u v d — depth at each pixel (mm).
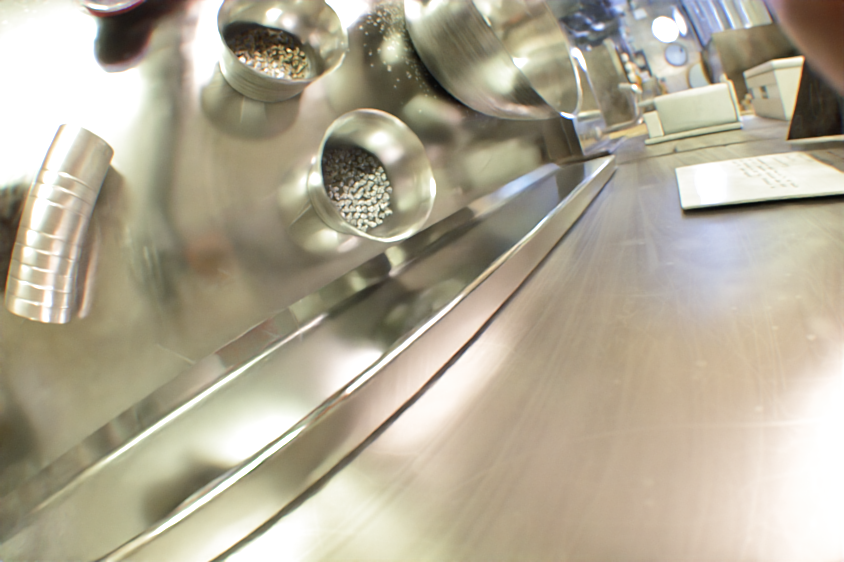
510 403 88
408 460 81
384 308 148
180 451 80
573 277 148
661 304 96
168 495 58
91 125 92
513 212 246
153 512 50
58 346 81
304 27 163
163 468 72
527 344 113
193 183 138
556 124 617
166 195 128
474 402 95
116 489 60
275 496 71
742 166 169
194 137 137
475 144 308
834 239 54
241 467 67
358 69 213
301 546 58
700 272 99
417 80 256
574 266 159
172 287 130
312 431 82
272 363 133
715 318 74
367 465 84
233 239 154
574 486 54
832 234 57
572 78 301
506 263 153
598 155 583
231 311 151
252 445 75
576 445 64
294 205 179
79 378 88
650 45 3500
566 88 304
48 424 67
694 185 179
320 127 192
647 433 56
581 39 2995
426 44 216
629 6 3267
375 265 212
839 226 55
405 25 250
